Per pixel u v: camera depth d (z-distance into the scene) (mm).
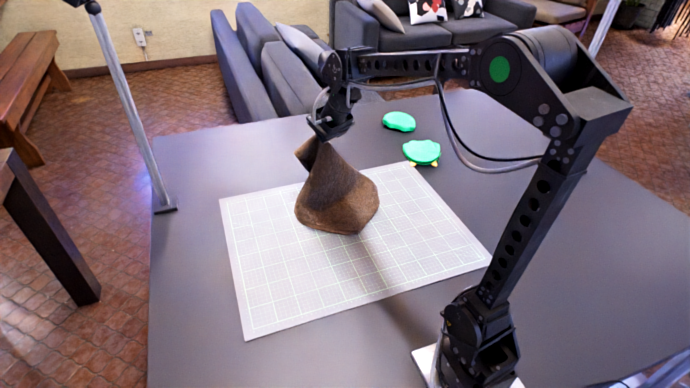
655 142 2866
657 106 3341
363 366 703
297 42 2143
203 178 1132
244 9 2731
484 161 1232
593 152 377
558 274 879
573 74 397
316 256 903
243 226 976
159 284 835
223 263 884
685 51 4500
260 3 3735
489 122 1435
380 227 983
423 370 688
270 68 2012
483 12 4053
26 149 2383
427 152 1213
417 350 717
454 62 517
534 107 364
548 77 350
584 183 1152
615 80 3774
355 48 686
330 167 947
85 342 1550
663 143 2860
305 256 902
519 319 786
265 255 902
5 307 1665
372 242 942
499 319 557
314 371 694
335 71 723
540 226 437
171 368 693
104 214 2134
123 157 2569
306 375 688
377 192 1036
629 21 5055
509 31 394
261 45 2302
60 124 2890
